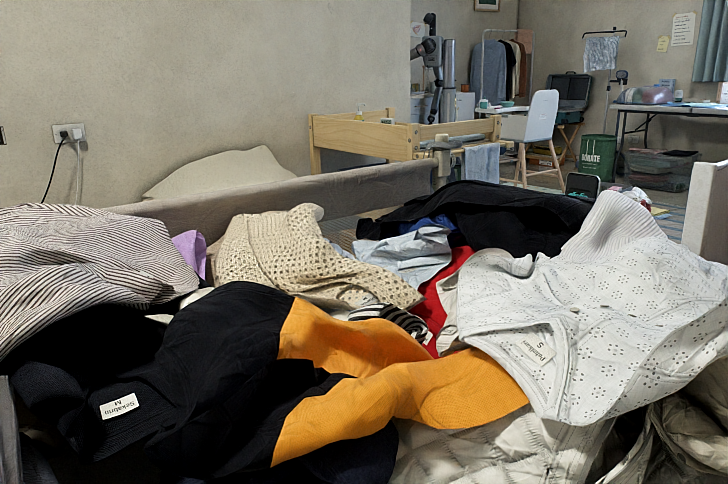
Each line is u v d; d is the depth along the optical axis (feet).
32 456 1.927
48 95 7.632
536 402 1.882
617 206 3.484
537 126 15.571
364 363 2.598
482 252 3.432
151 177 8.699
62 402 2.030
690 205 4.233
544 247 3.442
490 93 21.595
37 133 7.654
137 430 2.067
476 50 21.700
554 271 2.635
